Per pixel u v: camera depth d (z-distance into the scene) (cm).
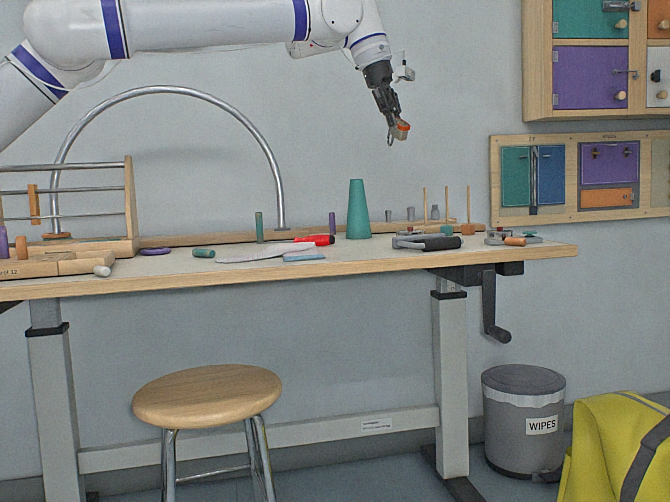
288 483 173.0
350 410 184.1
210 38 116.8
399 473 175.8
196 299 170.5
